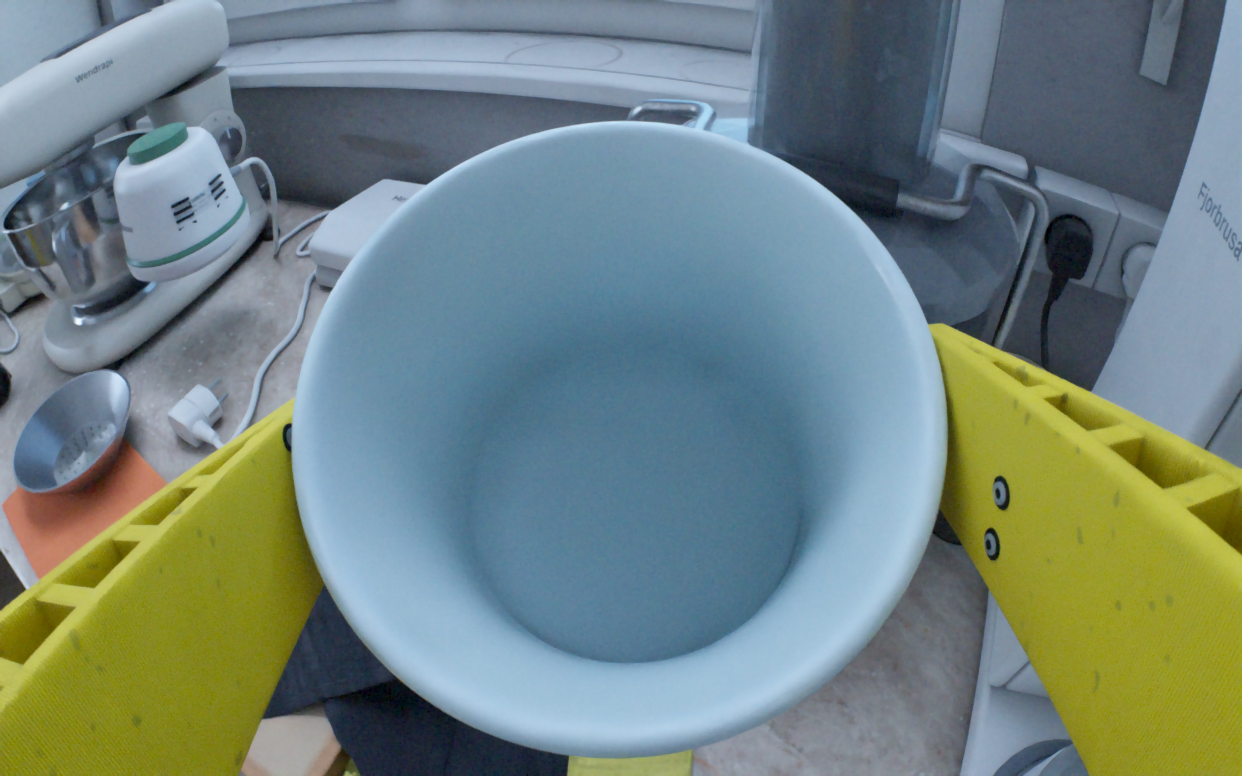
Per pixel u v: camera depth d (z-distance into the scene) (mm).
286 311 638
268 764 289
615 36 650
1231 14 155
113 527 51
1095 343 514
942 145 453
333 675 322
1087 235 406
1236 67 157
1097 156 420
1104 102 391
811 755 324
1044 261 456
